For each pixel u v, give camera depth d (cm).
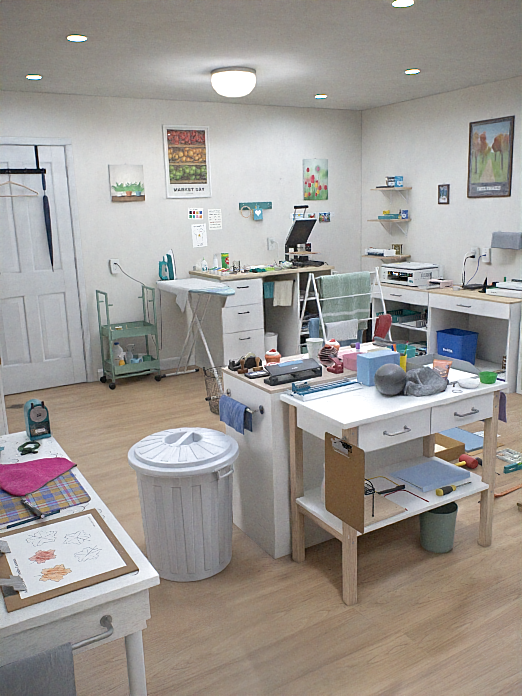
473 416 254.7
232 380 282.1
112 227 543.8
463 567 260.8
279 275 601.4
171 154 557.8
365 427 225.7
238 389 278.2
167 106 549.5
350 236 675.3
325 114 632.5
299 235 601.3
